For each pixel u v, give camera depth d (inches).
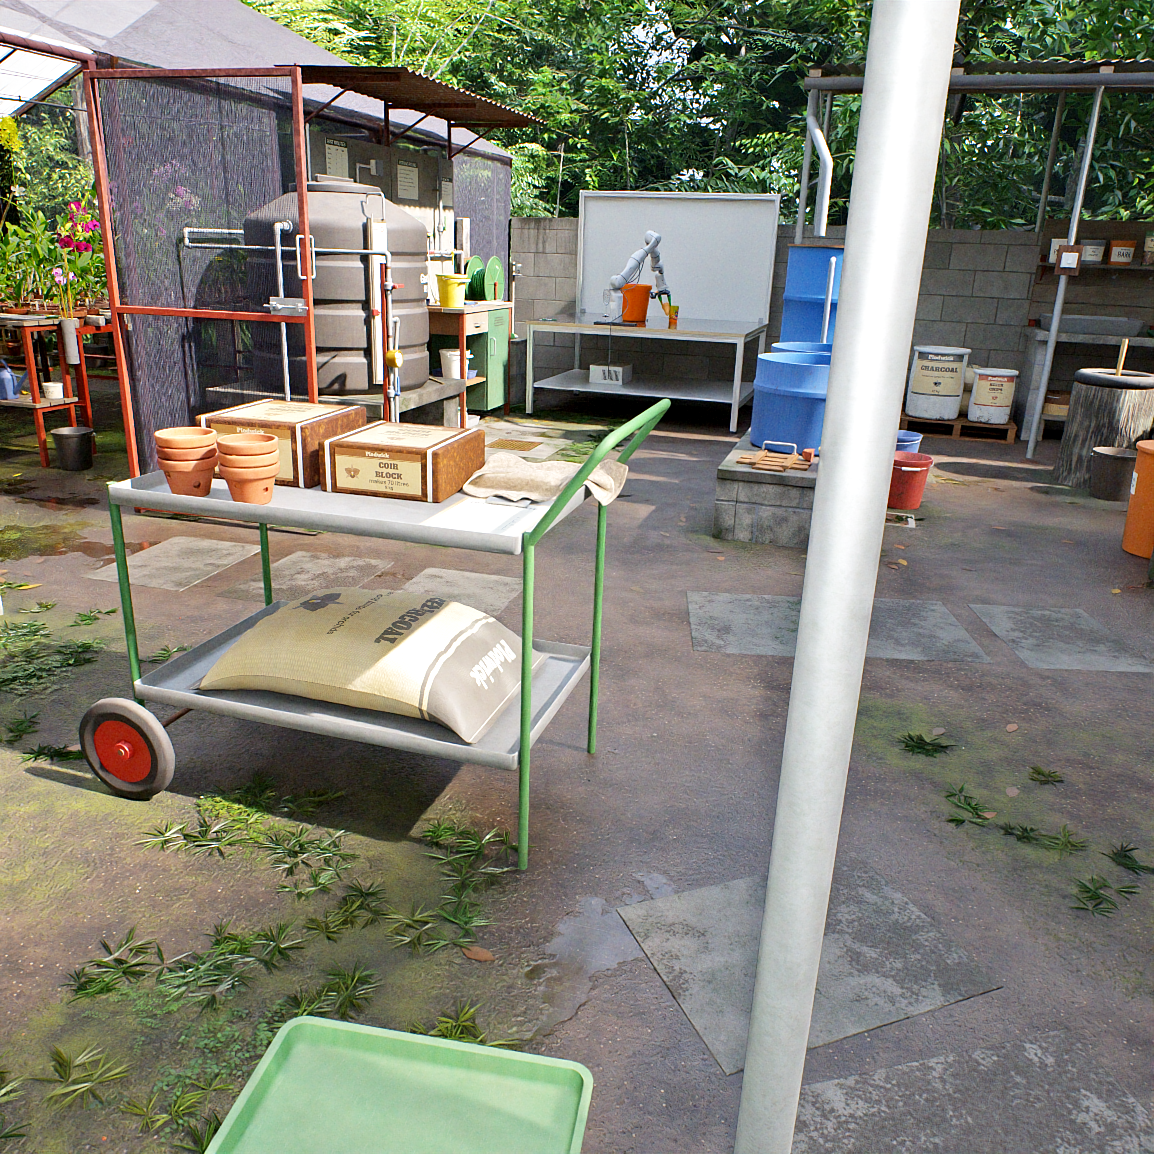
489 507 84.11
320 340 179.89
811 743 27.09
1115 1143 58.14
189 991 67.58
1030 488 225.69
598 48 514.79
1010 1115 59.85
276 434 87.79
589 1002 67.94
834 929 75.93
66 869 79.96
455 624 90.31
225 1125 36.11
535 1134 37.38
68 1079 60.15
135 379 174.77
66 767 95.02
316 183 179.33
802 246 226.94
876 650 129.79
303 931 73.85
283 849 83.36
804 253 226.76
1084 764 102.40
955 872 83.66
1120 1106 60.72
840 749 27.15
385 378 175.47
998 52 746.53
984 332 302.07
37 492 192.88
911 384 285.41
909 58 21.29
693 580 155.05
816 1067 63.12
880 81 21.76
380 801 91.28
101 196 160.72
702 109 581.54
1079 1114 60.06
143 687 87.59
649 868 82.86
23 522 173.08
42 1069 60.84
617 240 320.27
